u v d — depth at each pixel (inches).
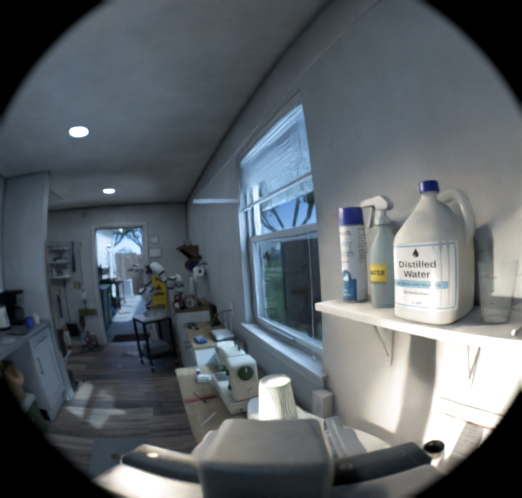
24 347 53.21
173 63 40.63
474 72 12.30
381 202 21.48
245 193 71.24
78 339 141.34
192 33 32.91
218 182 90.16
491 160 13.47
